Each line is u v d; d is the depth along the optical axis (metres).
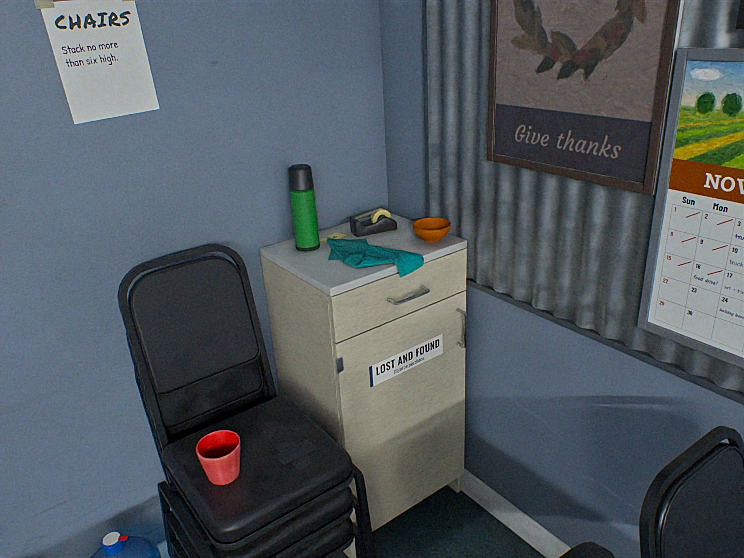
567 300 1.683
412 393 1.996
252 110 1.813
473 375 2.129
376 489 2.035
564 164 1.530
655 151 1.322
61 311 1.660
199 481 1.509
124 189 1.661
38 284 1.604
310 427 1.679
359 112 2.043
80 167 1.578
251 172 1.873
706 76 1.201
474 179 1.843
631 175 1.392
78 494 1.854
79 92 1.523
